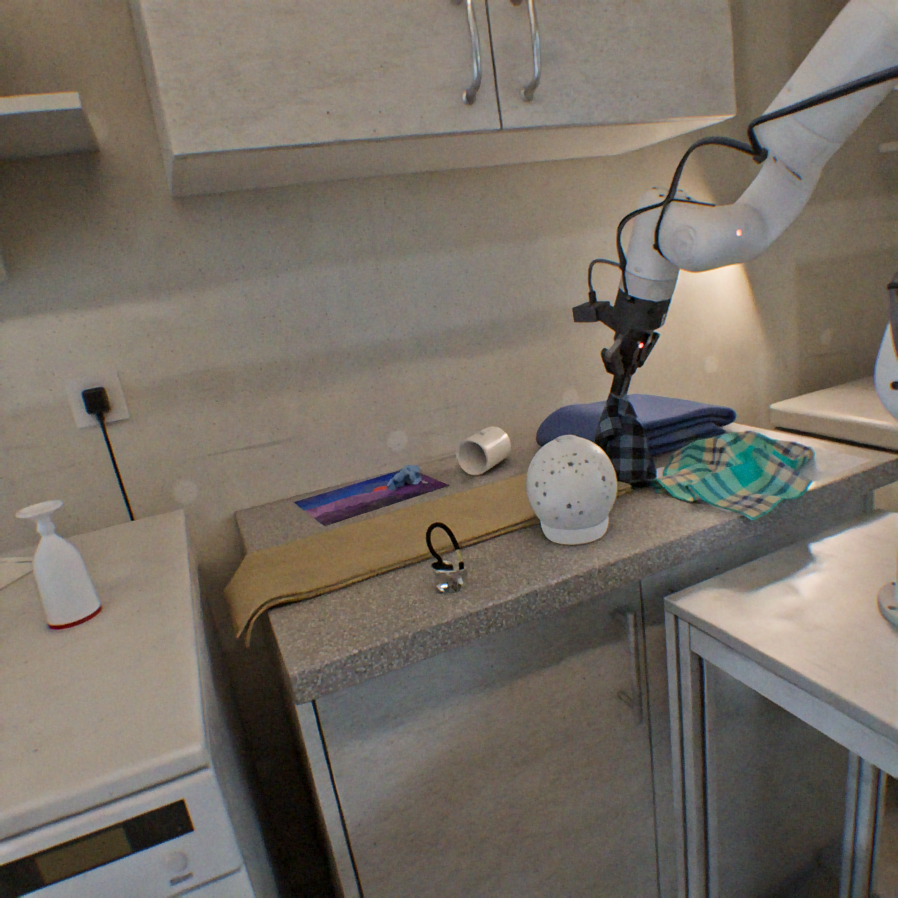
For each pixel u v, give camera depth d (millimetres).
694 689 778
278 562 921
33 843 446
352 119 849
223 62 778
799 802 1131
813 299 1674
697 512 901
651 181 1416
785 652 644
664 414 1205
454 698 799
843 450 1046
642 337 947
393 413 1292
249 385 1176
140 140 1034
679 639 783
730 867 1090
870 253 1725
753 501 902
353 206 1184
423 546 900
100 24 981
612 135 1112
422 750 796
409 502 1115
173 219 1076
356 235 1197
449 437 1349
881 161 1678
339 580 838
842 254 1685
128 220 1050
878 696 564
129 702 548
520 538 906
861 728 561
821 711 599
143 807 472
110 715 534
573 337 1416
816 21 1509
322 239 1175
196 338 1126
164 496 1156
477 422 1367
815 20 1507
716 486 945
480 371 1347
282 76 807
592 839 943
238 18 775
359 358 1244
